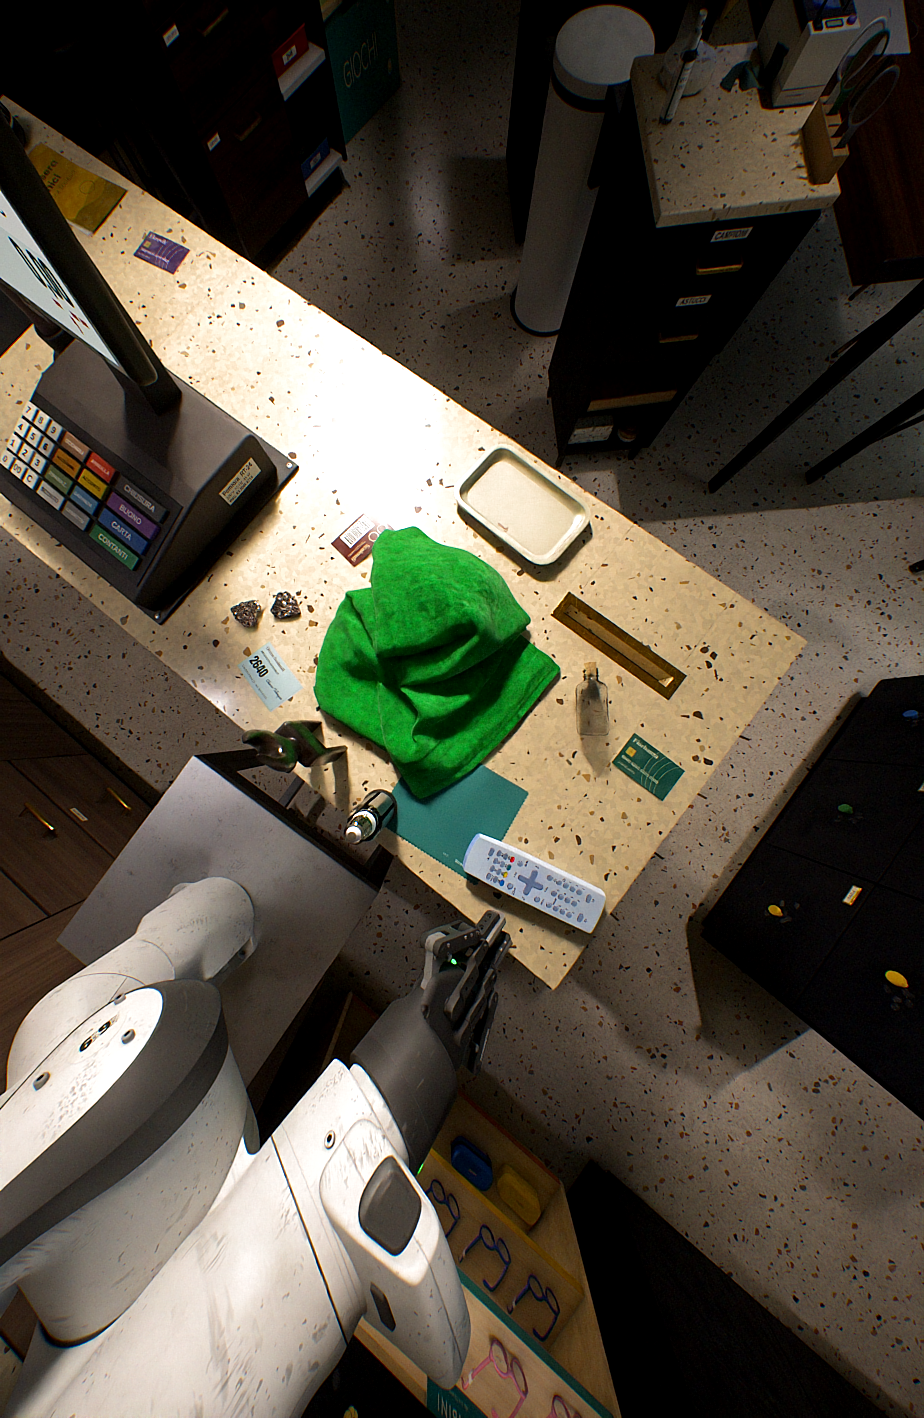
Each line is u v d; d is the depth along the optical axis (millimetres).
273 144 1313
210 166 1229
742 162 705
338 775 430
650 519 1404
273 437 479
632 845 411
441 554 400
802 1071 1191
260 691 441
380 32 1487
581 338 1087
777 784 1287
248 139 1255
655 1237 1015
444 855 416
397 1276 136
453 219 1575
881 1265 1129
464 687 419
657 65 735
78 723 1397
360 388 482
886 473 1392
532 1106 1208
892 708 1125
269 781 1349
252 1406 124
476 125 1622
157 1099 159
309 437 477
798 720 1308
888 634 1328
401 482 466
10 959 686
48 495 427
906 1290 1120
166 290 508
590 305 1015
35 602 1456
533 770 423
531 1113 1206
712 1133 1182
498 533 438
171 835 561
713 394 1449
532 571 448
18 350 506
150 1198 155
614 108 929
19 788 993
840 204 709
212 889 524
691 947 1242
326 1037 1070
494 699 428
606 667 433
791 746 1299
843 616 1341
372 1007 1256
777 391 1441
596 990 1238
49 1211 132
